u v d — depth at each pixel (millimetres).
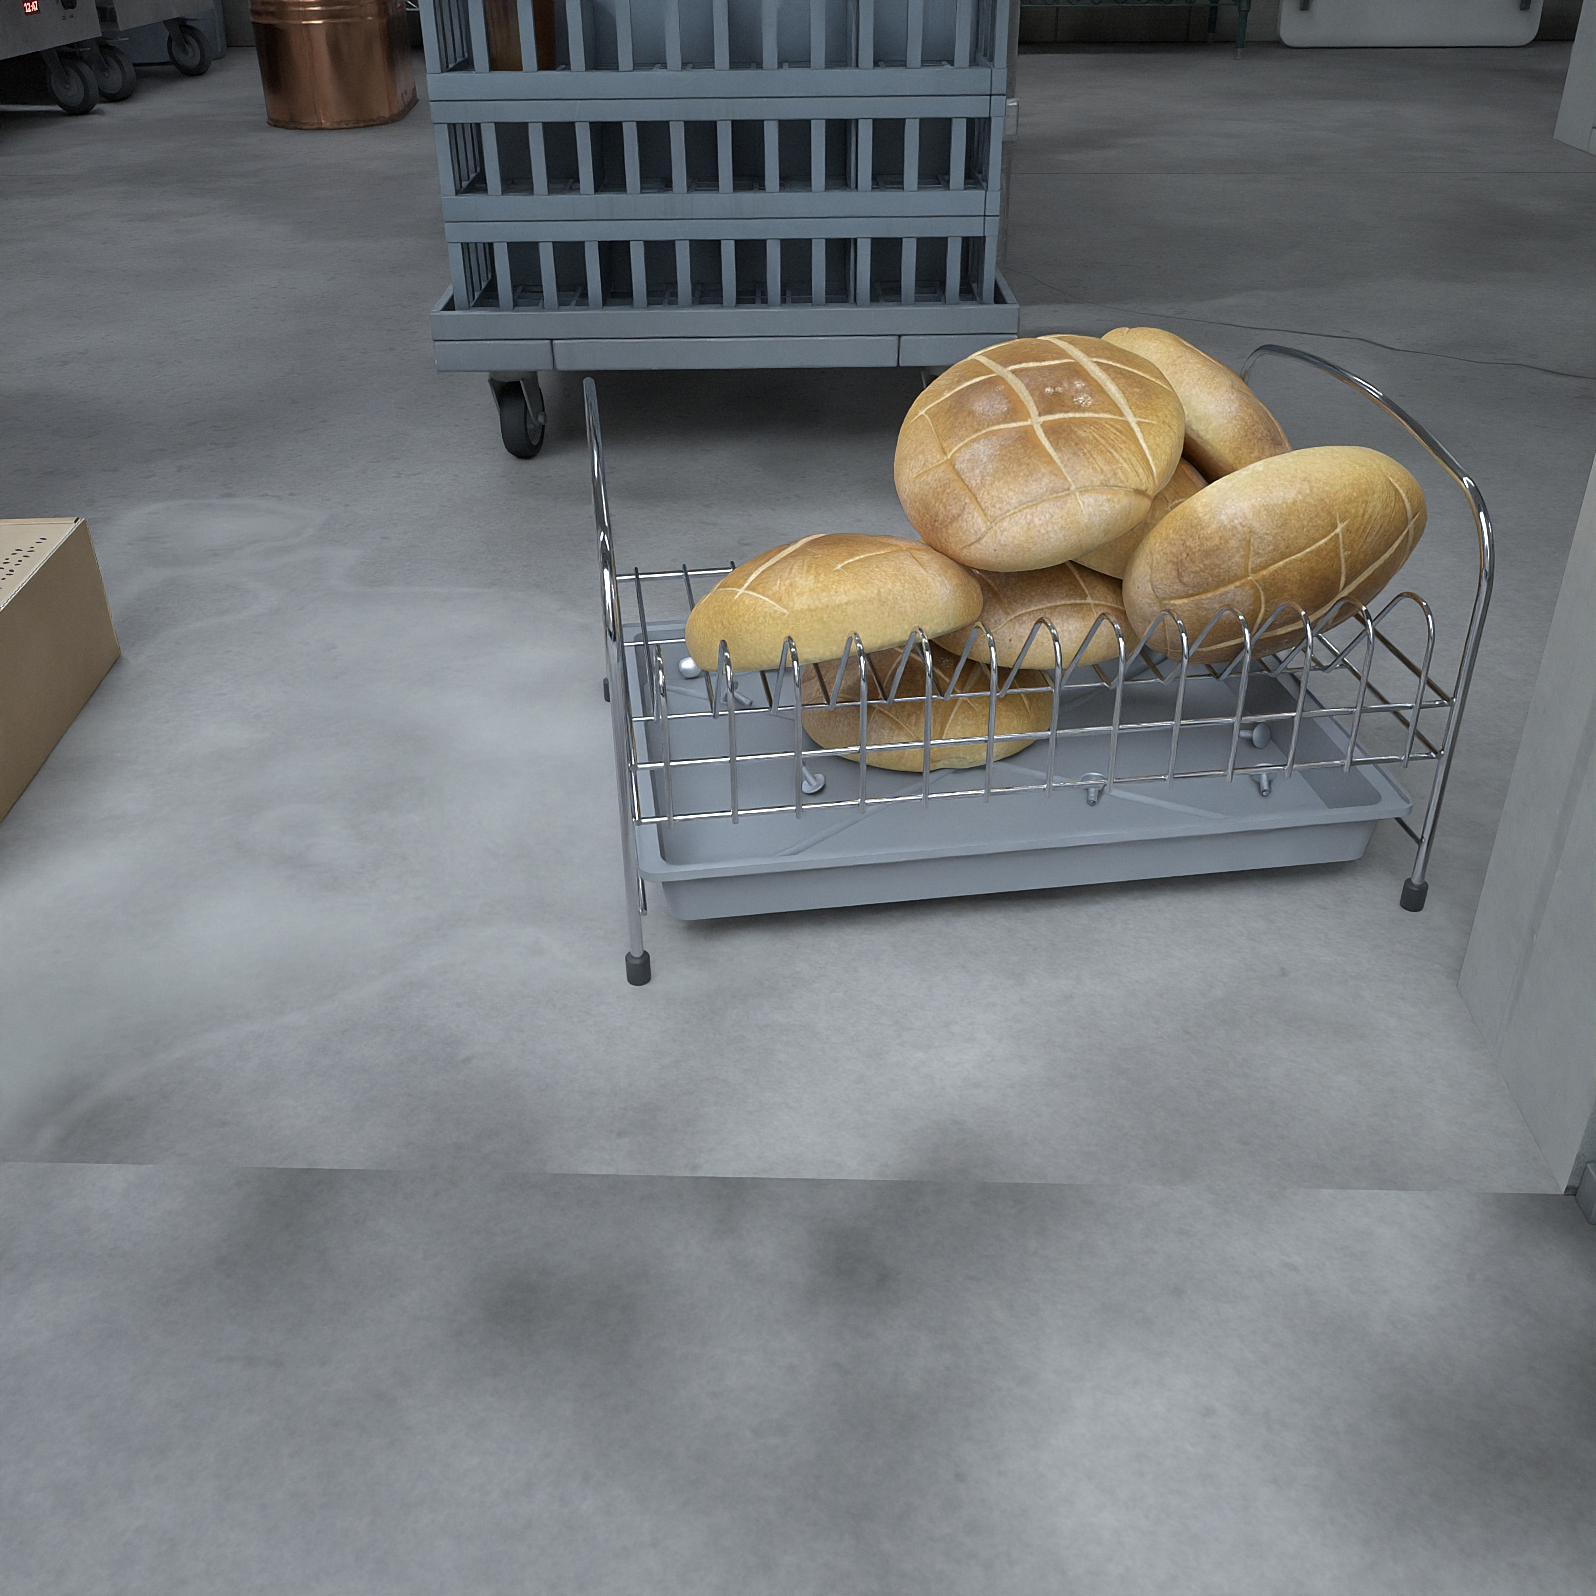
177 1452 597
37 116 3683
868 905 903
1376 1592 545
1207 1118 749
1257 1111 753
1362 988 834
